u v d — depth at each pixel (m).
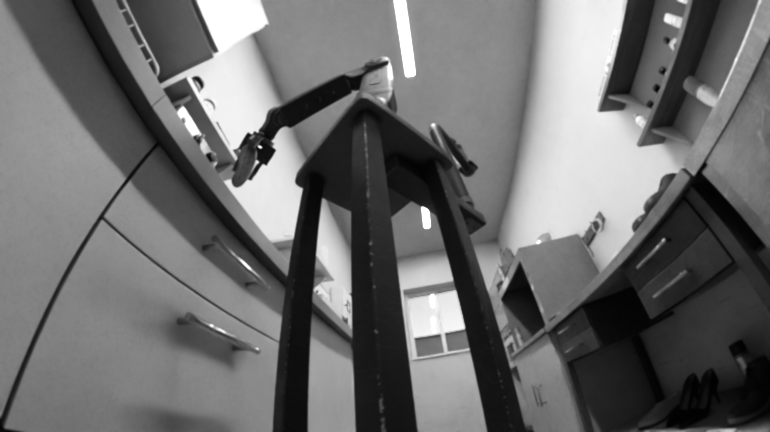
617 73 0.952
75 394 0.114
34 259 0.115
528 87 2.106
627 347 1.138
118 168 0.224
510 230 3.266
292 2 1.519
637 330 0.854
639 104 0.951
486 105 2.257
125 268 0.216
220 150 0.999
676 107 0.737
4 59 0.082
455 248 0.296
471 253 0.290
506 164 2.799
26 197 0.114
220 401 0.295
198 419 0.243
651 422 0.625
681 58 0.579
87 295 0.162
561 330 1.214
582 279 1.537
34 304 0.106
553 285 1.568
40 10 0.104
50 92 0.134
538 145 2.188
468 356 2.821
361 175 0.246
